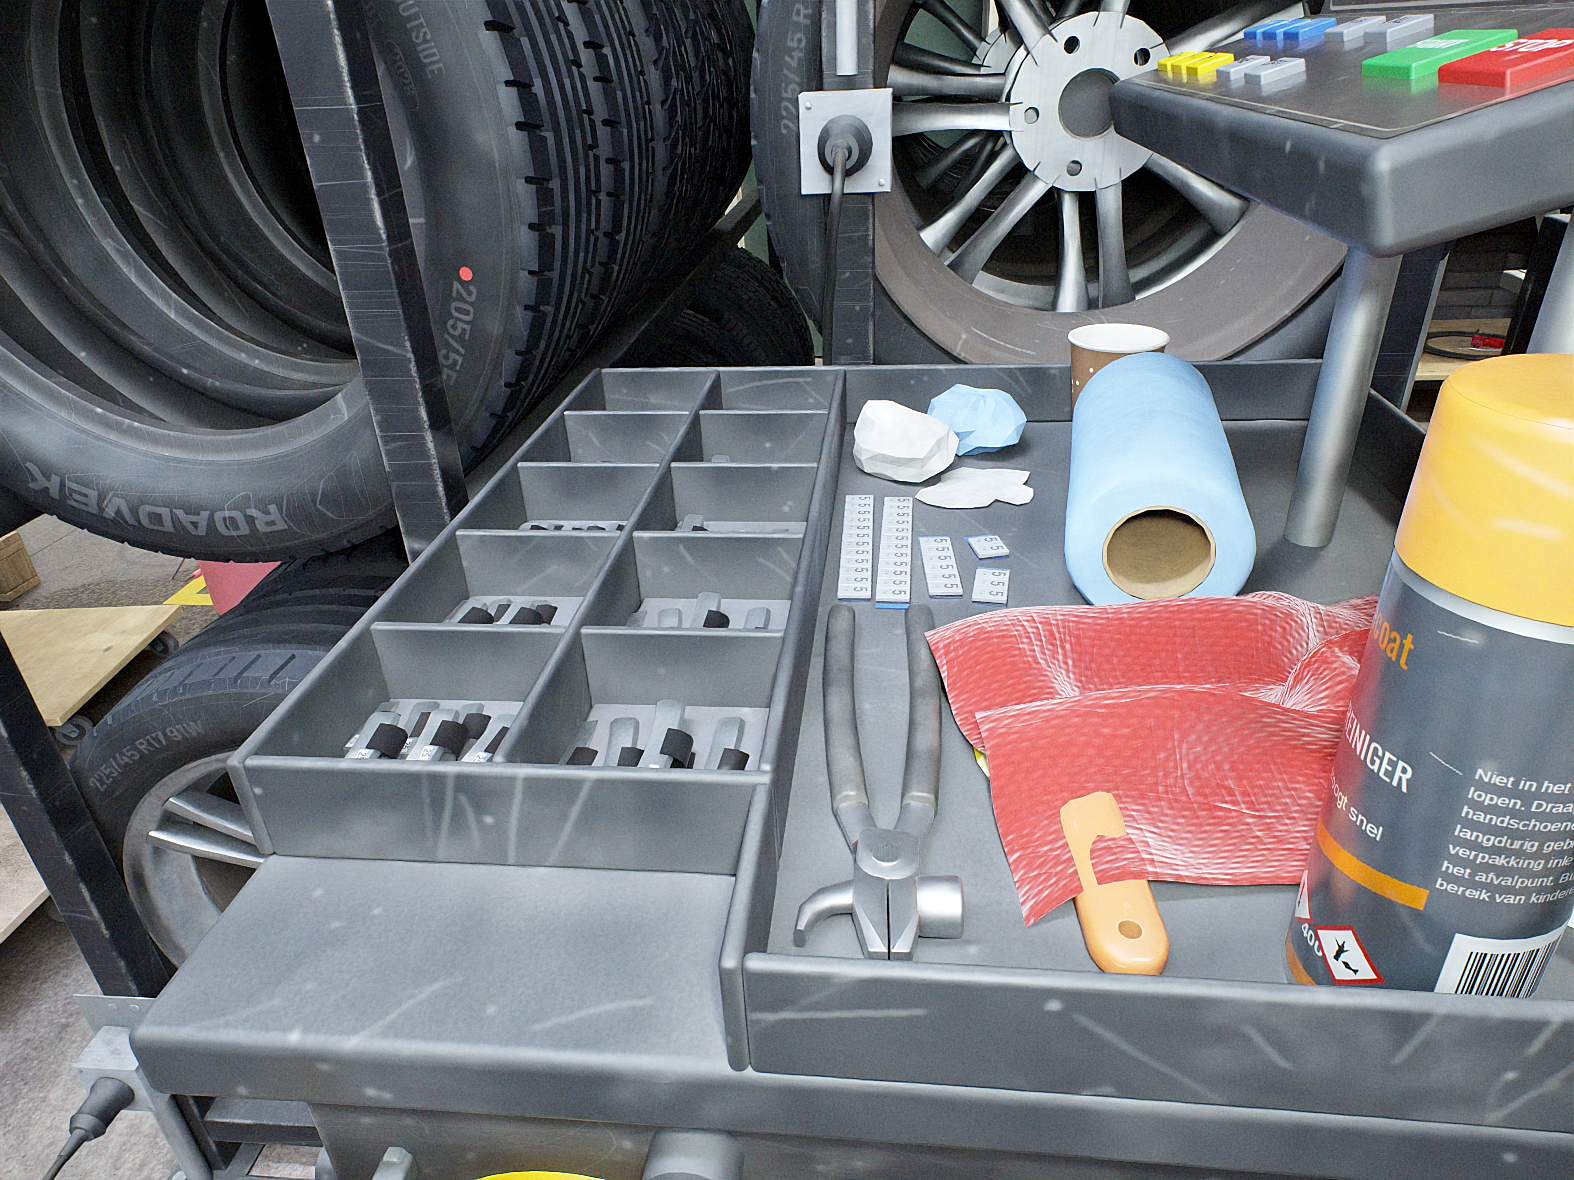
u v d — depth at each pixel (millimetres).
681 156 1155
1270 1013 274
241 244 1189
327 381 1028
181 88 1122
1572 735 242
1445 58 319
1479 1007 267
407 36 645
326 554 1137
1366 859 288
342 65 590
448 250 707
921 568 599
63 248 963
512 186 692
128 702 943
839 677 471
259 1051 330
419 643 473
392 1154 375
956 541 629
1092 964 342
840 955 349
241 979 352
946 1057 297
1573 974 332
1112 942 333
